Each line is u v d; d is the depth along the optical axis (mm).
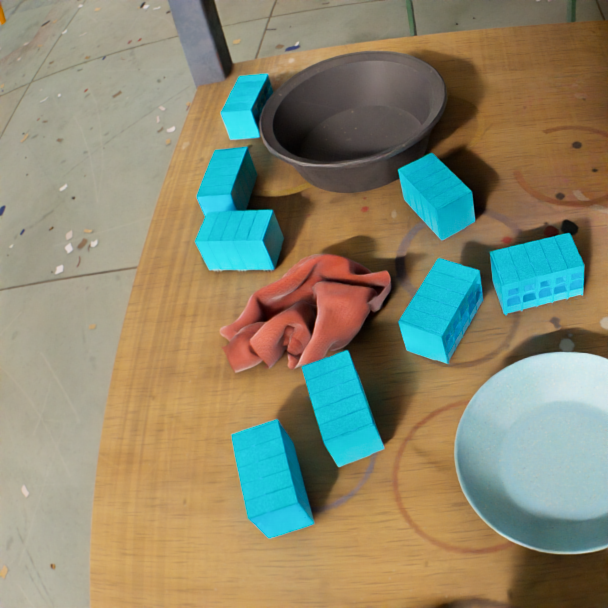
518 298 439
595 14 1098
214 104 592
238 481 368
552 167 535
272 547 345
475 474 363
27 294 719
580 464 378
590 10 1106
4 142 930
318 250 479
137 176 853
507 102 587
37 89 1028
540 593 336
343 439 355
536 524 353
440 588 336
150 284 457
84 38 1131
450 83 605
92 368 658
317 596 329
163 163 869
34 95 1015
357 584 335
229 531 348
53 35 1167
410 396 408
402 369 420
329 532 353
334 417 360
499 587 338
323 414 360
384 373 418
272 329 394
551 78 610
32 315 698
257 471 337
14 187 851
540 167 535
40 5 1303
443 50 639
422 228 494
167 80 1000
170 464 371
